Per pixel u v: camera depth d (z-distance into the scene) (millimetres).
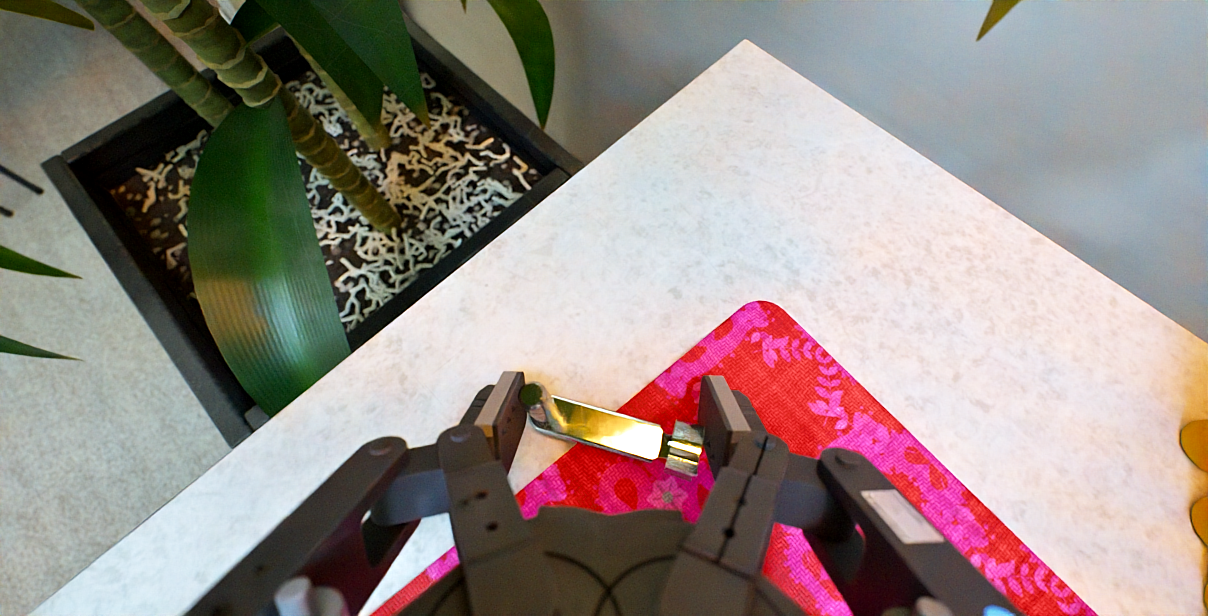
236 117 293
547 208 199
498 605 62
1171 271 376
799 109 216
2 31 1409
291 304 287
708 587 65
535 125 476
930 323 179
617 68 717
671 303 183
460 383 172
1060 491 158
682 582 66
